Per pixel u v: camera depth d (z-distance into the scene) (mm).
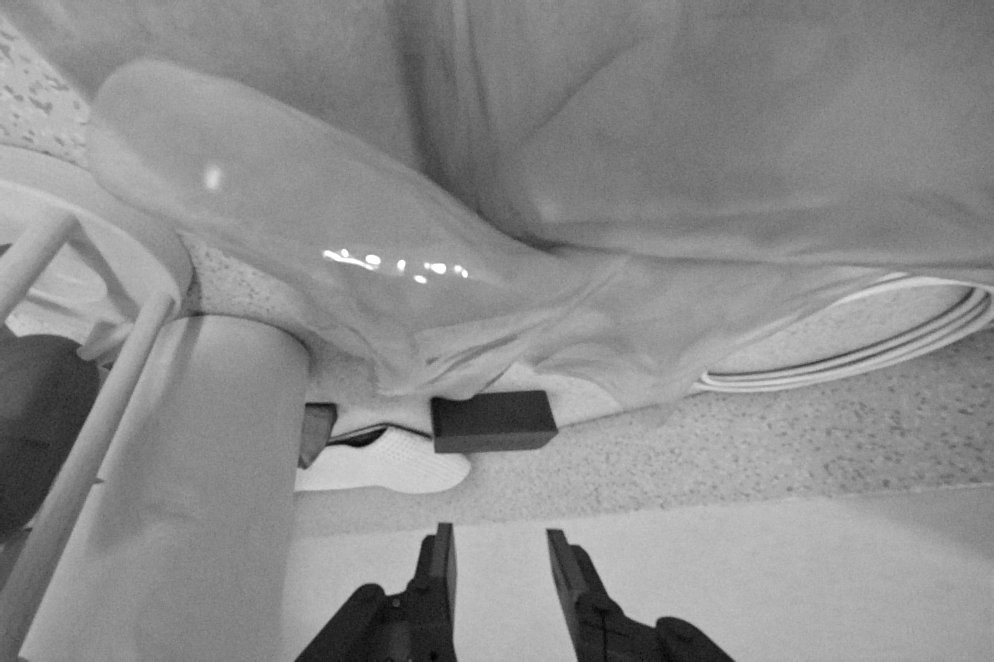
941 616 213
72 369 135
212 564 141
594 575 123
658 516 328
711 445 307
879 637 225
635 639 99
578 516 364
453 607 131
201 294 191
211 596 136
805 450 266
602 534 355
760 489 276
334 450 437
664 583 308
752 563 275
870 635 228
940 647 210
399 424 392
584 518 372
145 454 158
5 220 123
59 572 139
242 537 153
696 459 311
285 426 196
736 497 284
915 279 175
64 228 117
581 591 112
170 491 149
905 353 241
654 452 335
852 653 230
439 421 307
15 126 115
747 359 269
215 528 148
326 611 614
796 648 246
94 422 120
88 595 128
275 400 195
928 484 223
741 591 274
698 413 322
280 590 167
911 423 236
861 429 251
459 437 301
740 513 290
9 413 117
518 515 410
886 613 226
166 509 145
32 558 98
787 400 283
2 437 113
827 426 263
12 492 111
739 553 282
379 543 579
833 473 253
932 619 214
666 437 333
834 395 265
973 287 197
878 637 225
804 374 274
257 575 153
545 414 299
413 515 527
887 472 236
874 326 231
